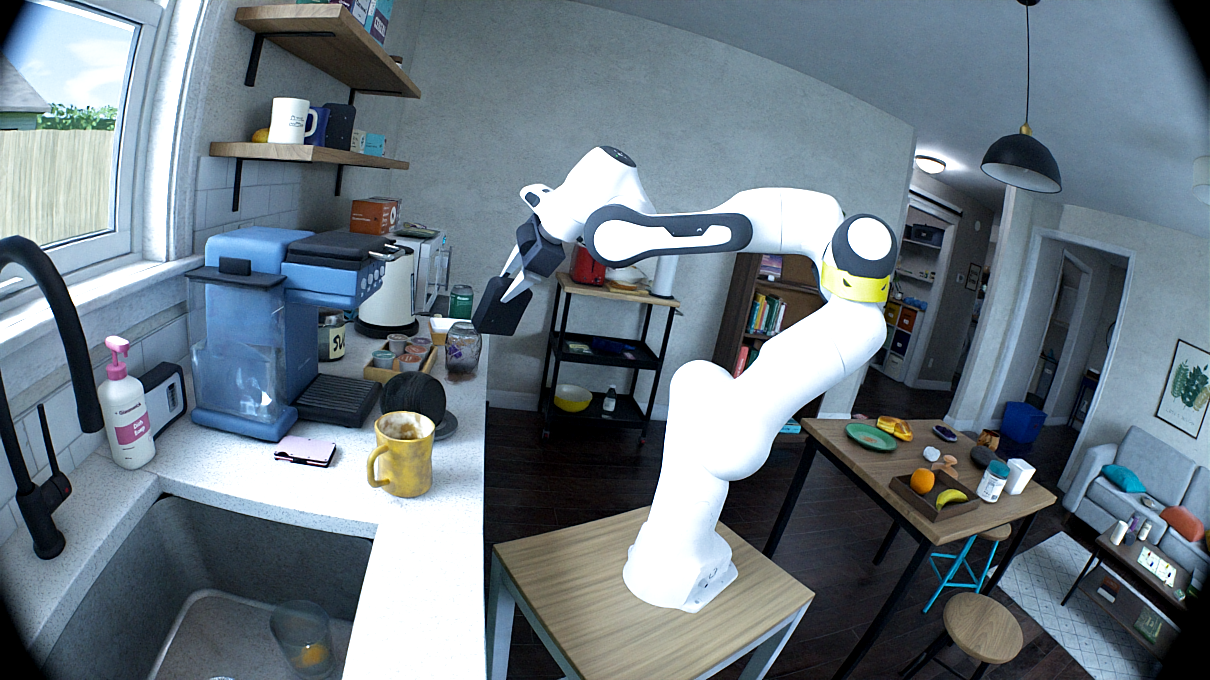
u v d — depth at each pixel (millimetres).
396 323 1157
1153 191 1532
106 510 346
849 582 1757
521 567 750
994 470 1059
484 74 2365
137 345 545
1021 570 1735
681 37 2499
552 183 2619
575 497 2172
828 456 1436
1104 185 2006
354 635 363
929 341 4969
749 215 706
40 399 309
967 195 4474
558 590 713
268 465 567
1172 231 1756
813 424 1508
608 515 2079
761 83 2667
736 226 698
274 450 586
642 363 2588
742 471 578
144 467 449
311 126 881
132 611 327
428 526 554
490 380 2876
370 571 453
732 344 2875
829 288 680
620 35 2436
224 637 443
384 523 537
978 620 942
